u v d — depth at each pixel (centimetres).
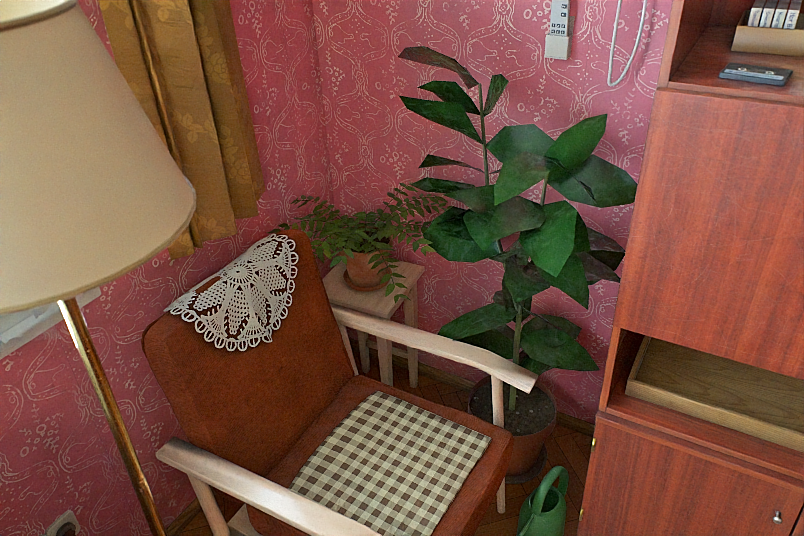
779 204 113.0
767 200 113.6
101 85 75.4
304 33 192.2
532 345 189.0
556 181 146.5
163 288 168.7
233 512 203.0
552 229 140.5
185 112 134.7
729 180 115.0
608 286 190.6
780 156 109.2
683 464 153.4
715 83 111.7
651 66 154.8
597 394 213.0
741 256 120.7
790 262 117.0
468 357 170.8
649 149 119.1
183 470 147.3
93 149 73.5
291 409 171.2
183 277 173.9
